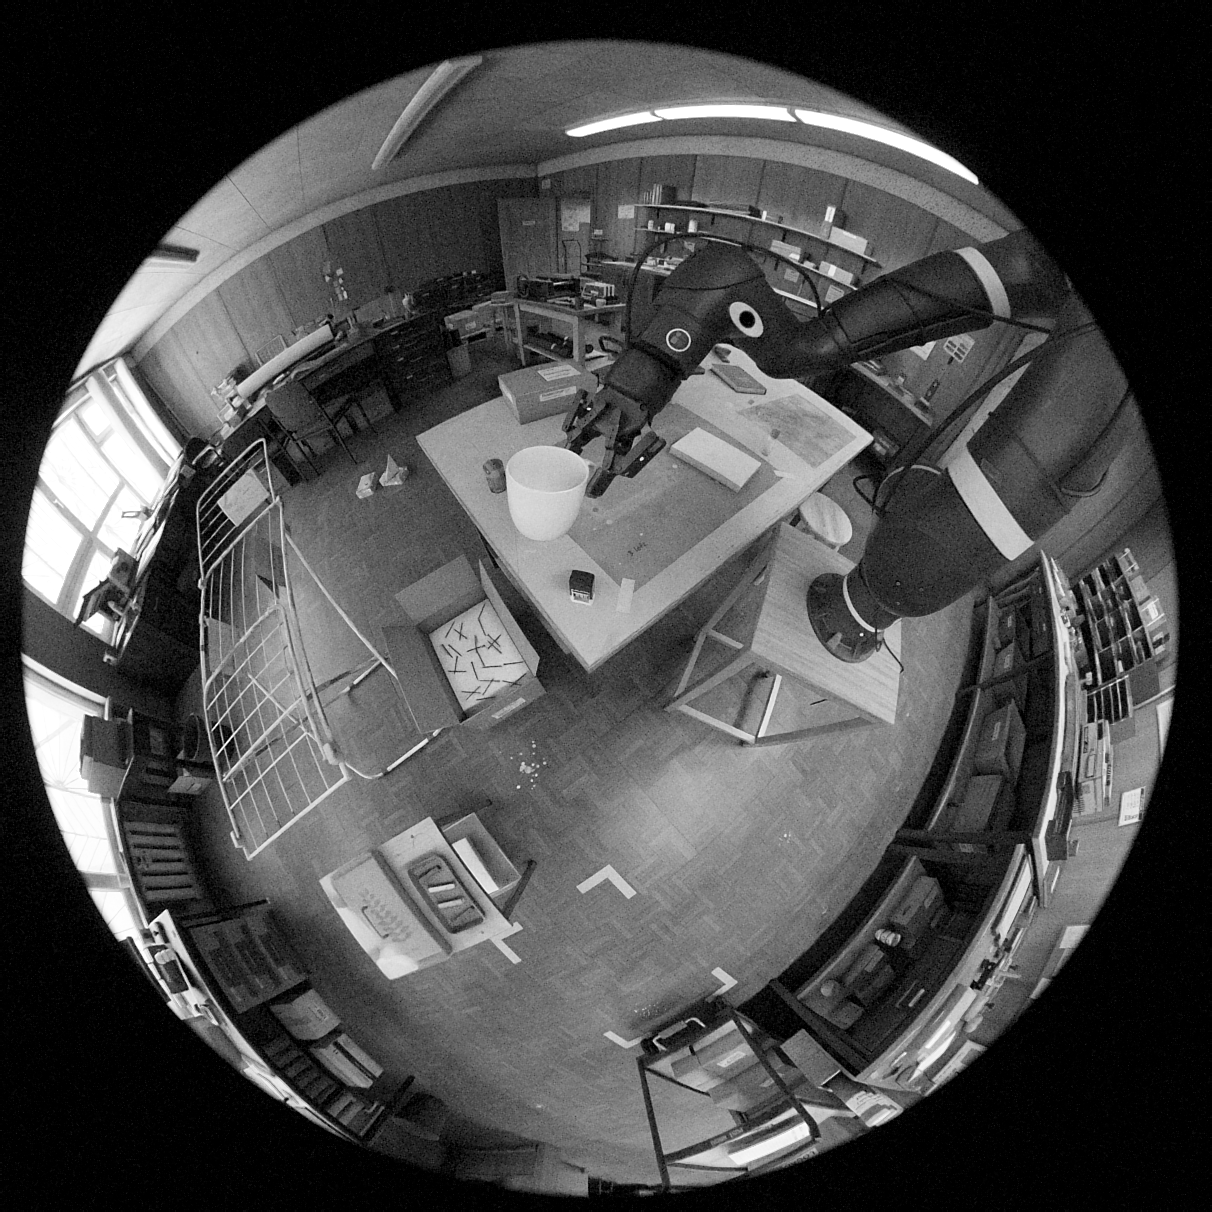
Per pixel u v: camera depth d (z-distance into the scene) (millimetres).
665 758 1169
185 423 1351
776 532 678
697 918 886
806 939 780
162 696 888
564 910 906
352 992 526
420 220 1680
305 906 719
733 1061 333
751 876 954
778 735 926
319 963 563
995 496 105
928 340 130
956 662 1333
